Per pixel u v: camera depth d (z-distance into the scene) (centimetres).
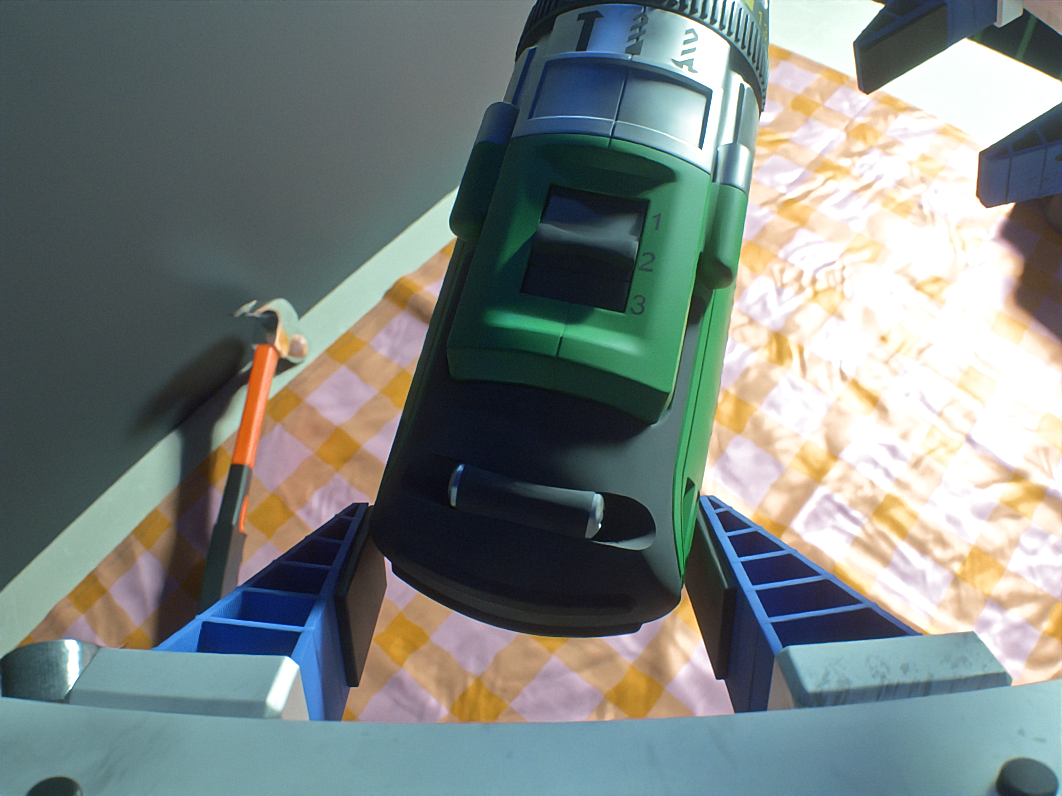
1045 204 82.7
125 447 72.0
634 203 13.5
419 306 80.7
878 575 62.1
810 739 7.7
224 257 70.1
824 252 81.1
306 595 12.0
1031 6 23.1
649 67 14.3
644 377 12.3
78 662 55.6
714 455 69.5
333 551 13.7
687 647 60.4
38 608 66.5
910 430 68.9
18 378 59.1
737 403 72.2
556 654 61.3
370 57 70.7
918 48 22.4
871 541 63.8
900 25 21.8
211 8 55.9
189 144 61.0
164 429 74.9
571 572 12.1
